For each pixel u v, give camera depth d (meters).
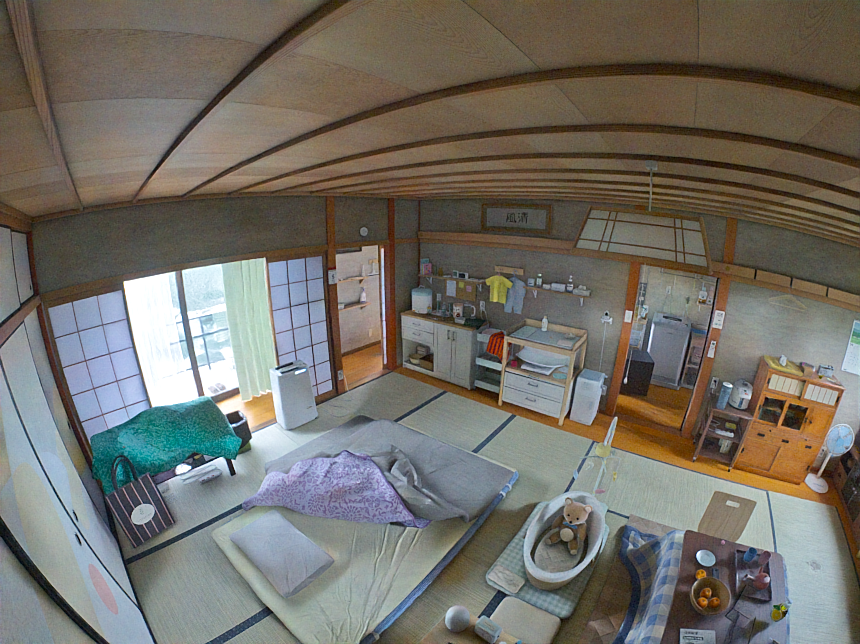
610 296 3.433
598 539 1.788
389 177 2.546
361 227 4.016
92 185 1.181
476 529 2.240
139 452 1.976
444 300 4.852
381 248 4.474
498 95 0.778
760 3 0.177
